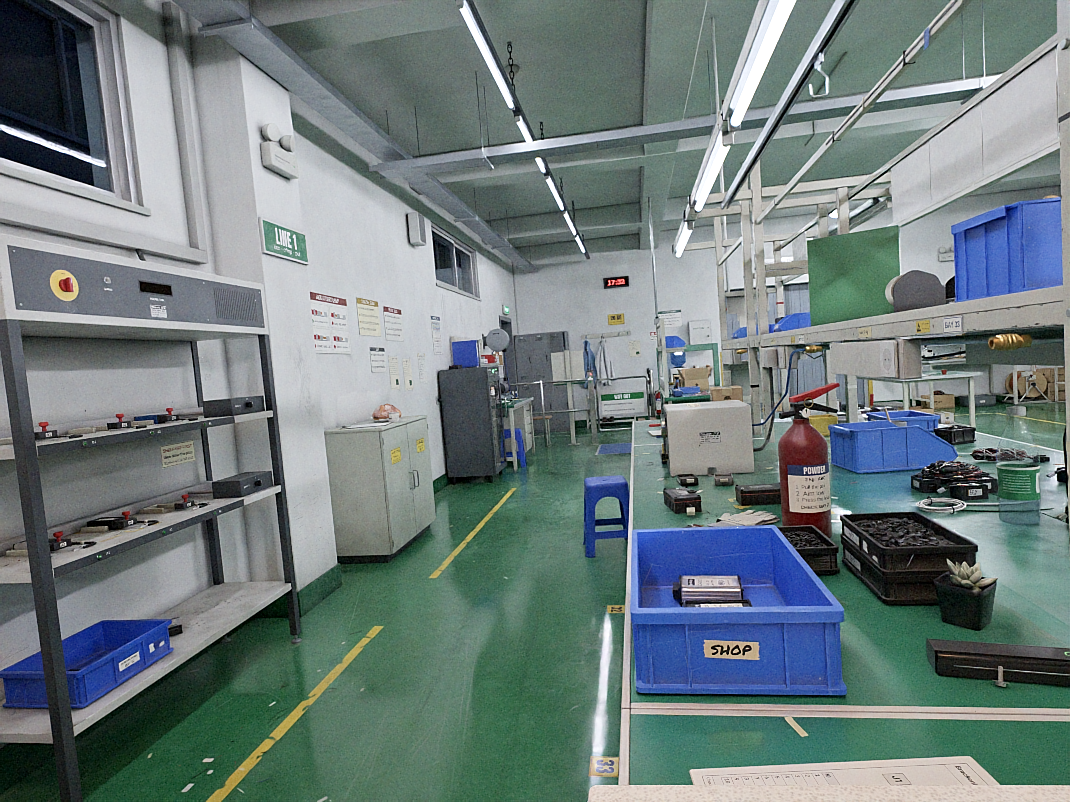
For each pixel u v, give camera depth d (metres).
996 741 0.689
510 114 5.391
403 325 5.849
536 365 11.092
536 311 11.485
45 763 2.170
